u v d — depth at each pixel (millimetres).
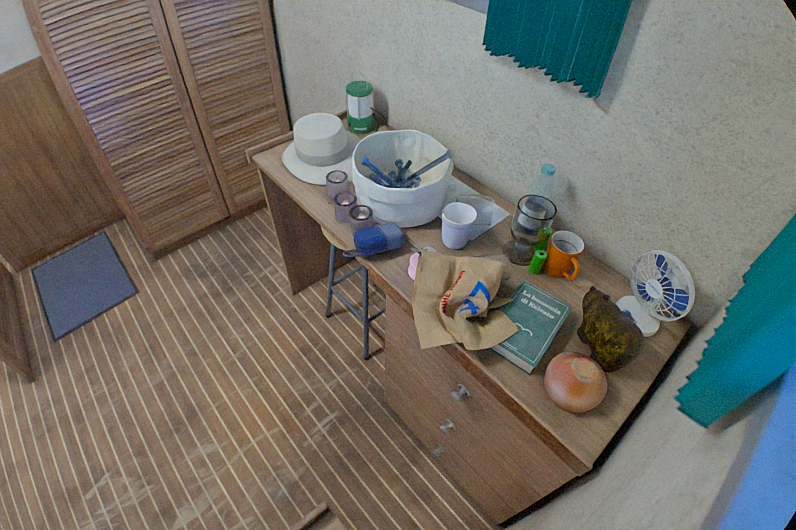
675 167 779
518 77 962
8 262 1870
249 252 2054
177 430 1454
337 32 1413
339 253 1922
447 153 1045
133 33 1344
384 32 1235
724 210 740
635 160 840
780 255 376
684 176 773
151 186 1751
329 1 1357
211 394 1555
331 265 1532
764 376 282
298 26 1584
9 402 1471
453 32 1039
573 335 885
